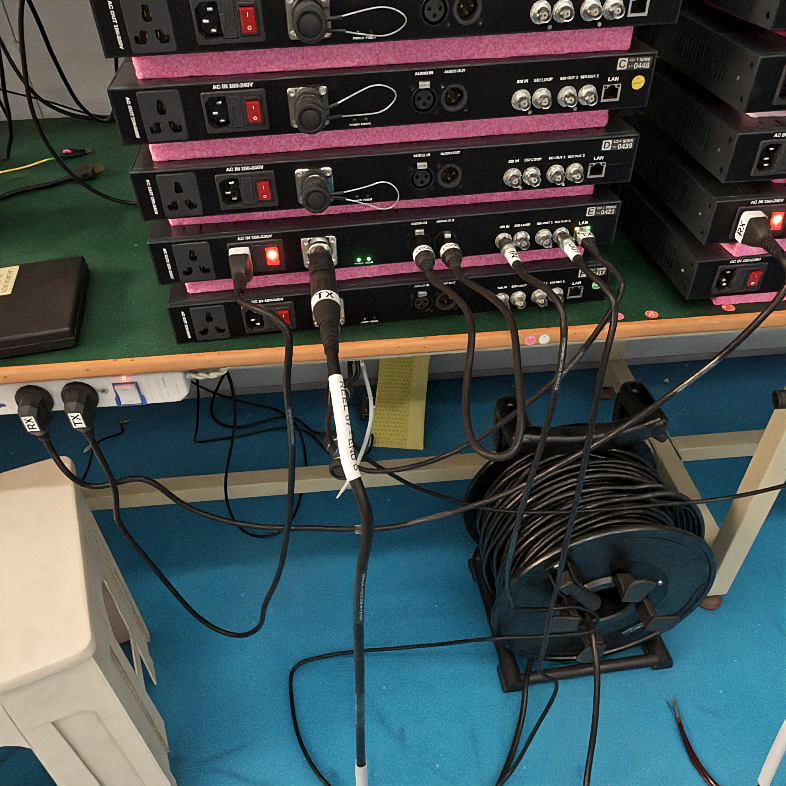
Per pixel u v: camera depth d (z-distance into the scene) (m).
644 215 0.758
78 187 0.966
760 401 1.626
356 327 0.688
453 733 1.063
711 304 0.702
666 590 1.020
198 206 0.588
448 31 0.521
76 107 1.231
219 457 1.532
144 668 1.158
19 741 0.761
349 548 1.334
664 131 0.702
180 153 0.578
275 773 1.026
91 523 0.966
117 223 0.877
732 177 0.602
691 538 0.935
